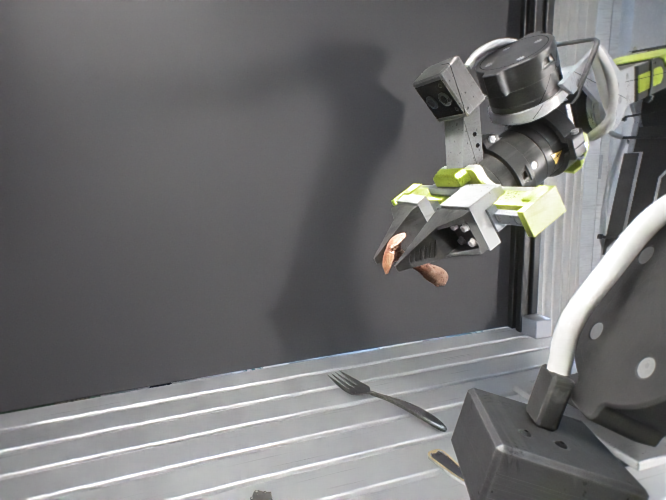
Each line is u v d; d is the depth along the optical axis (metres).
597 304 0.150
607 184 0.620
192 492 0.521
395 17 0.799
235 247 0.781
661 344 0.129
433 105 0.401
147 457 0.587
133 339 0.755
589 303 0.148
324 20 0.763
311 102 0.779
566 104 0.406
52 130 0.672
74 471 0.567
